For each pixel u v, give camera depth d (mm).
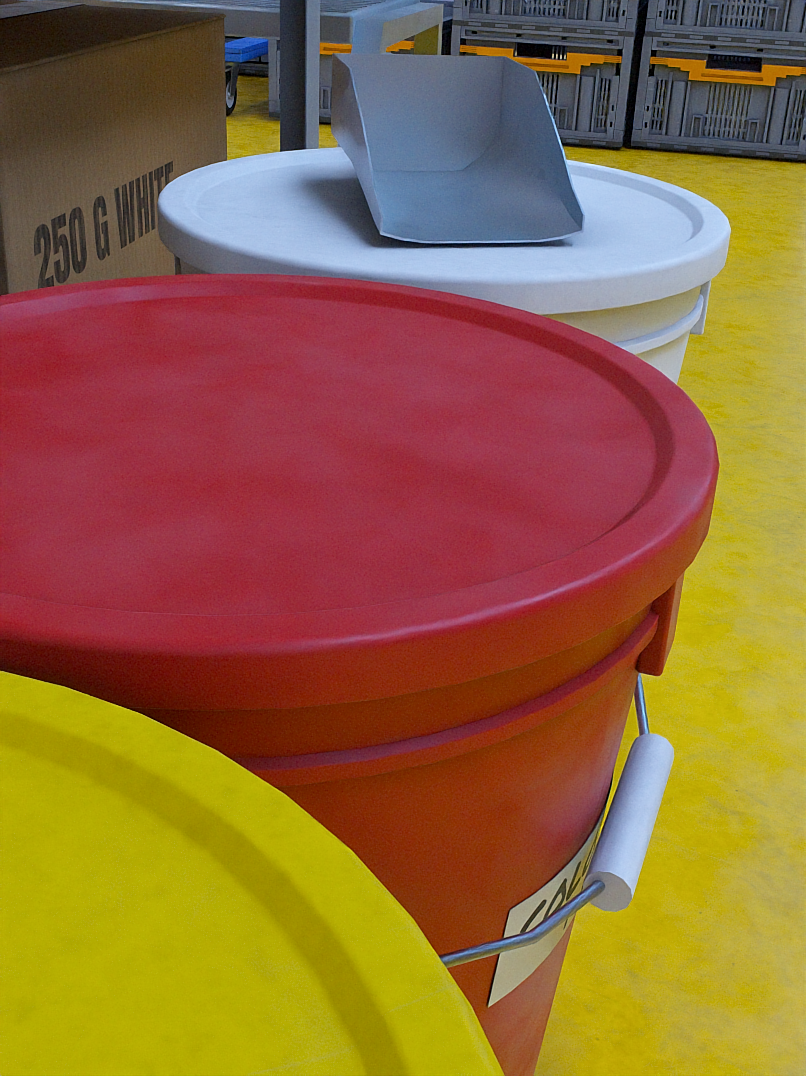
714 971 714
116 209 938
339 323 585
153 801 278
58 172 845
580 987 699
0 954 240
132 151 952
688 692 960
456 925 428
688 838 813
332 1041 225
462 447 463
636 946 728
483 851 416
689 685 969
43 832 271
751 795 854
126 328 566
